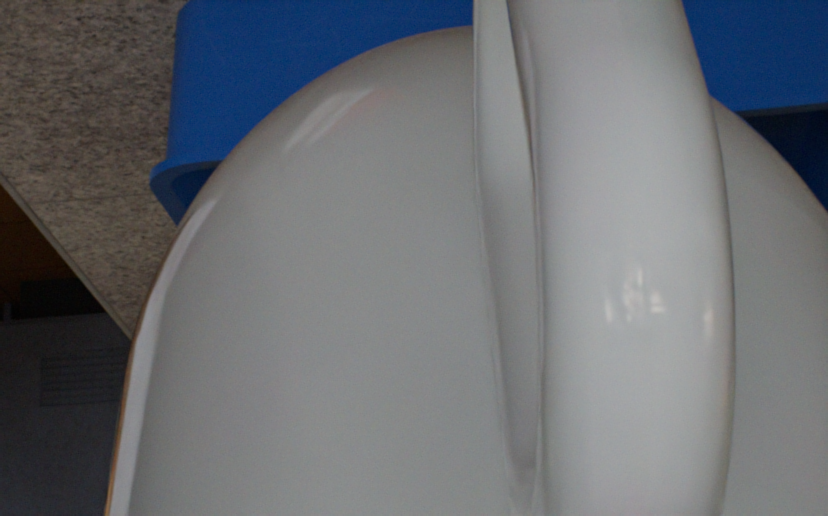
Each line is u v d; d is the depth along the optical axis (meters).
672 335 0.101
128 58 0.808
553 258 0.104
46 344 3.897
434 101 0.178
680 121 0.105
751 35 0.707
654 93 0.105
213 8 0.739
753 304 0.159
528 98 0.112
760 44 0.705
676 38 0.111
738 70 0.702
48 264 3.917
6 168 0.926
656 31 0.110
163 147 0.910
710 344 0.102
